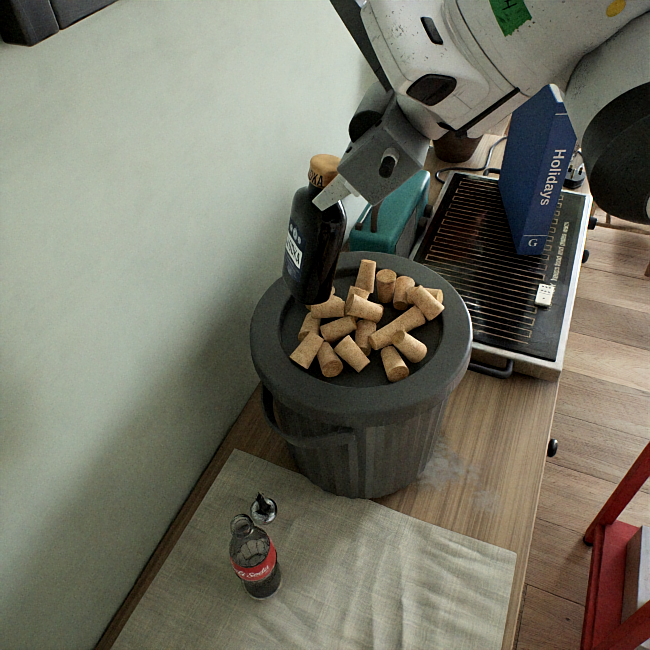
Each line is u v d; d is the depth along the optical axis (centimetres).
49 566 55.2
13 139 39.6
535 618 140.2
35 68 39.7
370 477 70.6
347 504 76.9
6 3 34.5
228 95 63.1
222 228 69.3
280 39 70.6
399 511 76.0
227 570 71.6
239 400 87.5
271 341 64.4
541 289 95.8
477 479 78.6
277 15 68.4
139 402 62.3
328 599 68.7
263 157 74.4
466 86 35.4
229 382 82.5
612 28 33.4
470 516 75.0
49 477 51.9
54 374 49.2
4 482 47.0
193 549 73.7
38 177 42.3
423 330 66.3
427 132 41.0
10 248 41.7
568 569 147.8
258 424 86.7
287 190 84.0
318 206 47.8
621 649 104.1
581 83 37.1
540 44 34.0
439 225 110.7
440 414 68.9
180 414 71.5
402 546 72.6
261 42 66.6
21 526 50.2
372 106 40.9
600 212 251.5
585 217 110.7
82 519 58.2
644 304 211.7
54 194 44.1
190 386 72.0
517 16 33.3
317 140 89.7
